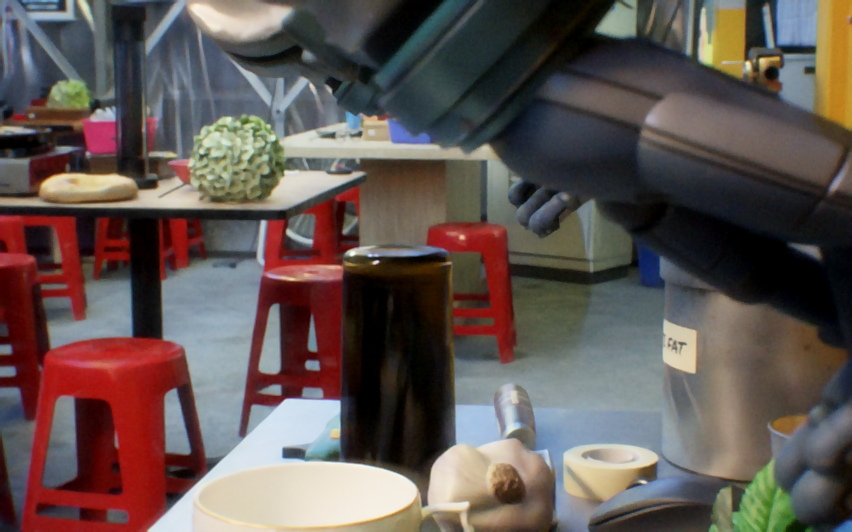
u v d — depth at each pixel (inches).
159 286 149.46
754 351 35.29
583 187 14.36
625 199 14.75
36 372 180.48
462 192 243.98
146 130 148.10
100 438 137.44
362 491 29.15
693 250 15.81
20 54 330.79
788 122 14.16
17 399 190.05
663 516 30.28
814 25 109.41
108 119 155.08
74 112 281.61
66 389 124.68
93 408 136.29
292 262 258.13
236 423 178.10
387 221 226.60
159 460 125.04
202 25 31.95
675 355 36.77
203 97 330.99
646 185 14.07
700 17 282.56
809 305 16.62
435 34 13.64
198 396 191.69
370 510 29.05
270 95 309.23
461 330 211.18
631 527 30.56
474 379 201.43
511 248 289.72
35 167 137.03
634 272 295.35
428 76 13.72
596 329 236.60
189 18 369.28
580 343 225.57
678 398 36.78
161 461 125.19
